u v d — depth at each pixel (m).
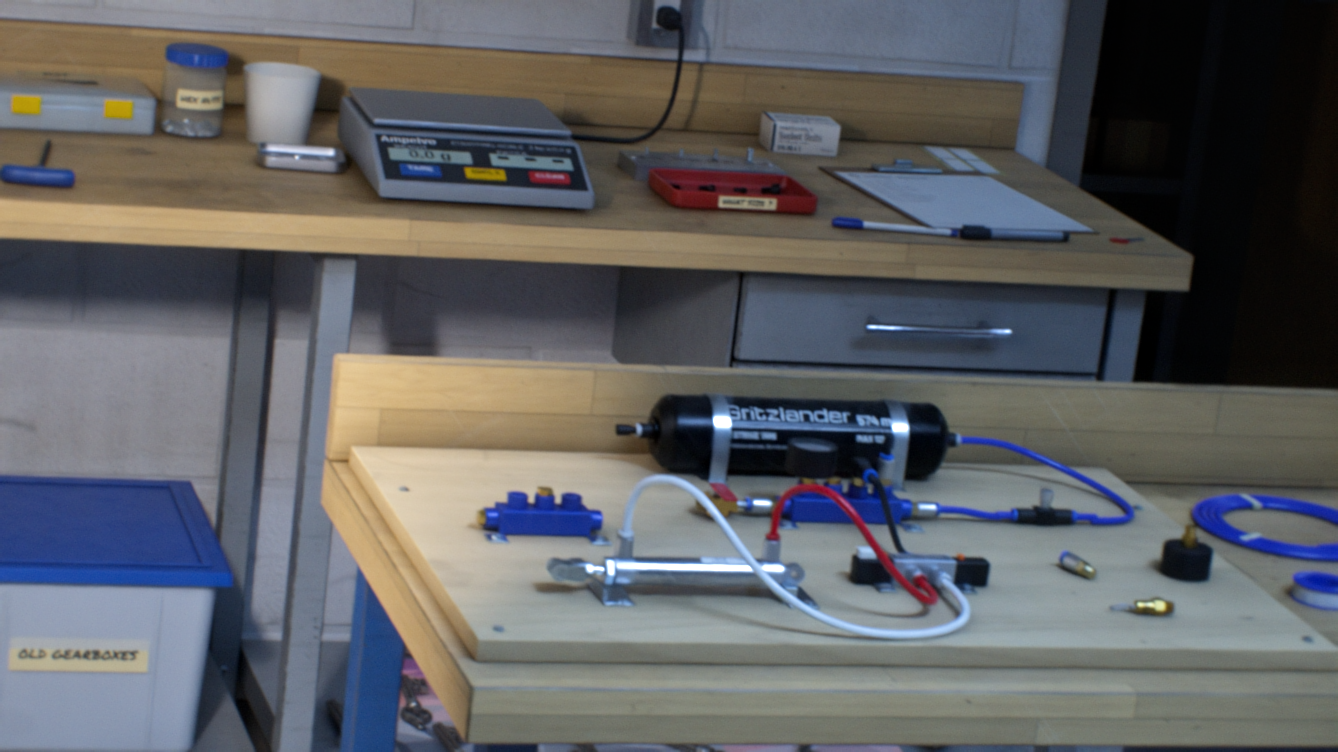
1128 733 2.660
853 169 4.451
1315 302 5.901
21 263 4.426
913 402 3.068
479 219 3.953
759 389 3.081
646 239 4.001
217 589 4.538
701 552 2.806
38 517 4.239
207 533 4.252
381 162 4.000
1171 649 2.708
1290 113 5.983
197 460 4.561
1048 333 4.221
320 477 4.028
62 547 4.142
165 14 4.388
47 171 3.860
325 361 3.991
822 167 4.441
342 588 4.665
